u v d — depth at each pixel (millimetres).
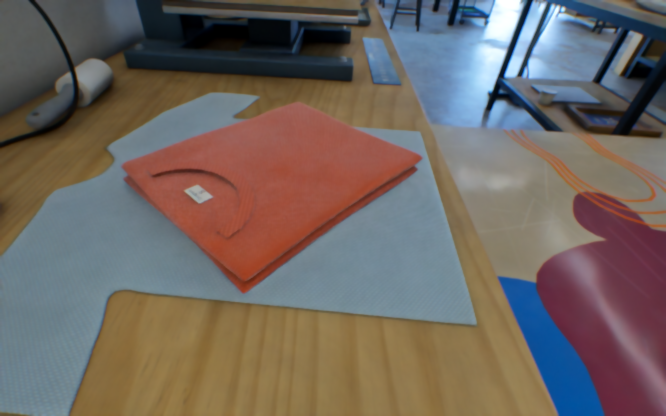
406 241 355
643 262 471
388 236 359
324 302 293
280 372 247
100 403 226
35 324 265
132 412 223
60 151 466
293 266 322
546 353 361
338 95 667
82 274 305
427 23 5228
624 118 1410
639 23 1370
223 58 712
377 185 387
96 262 316
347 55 885
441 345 269
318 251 339
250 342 264
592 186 614
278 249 301
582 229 520
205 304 289
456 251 345
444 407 233
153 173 374
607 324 392
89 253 324
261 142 443
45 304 279
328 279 312
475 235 370
